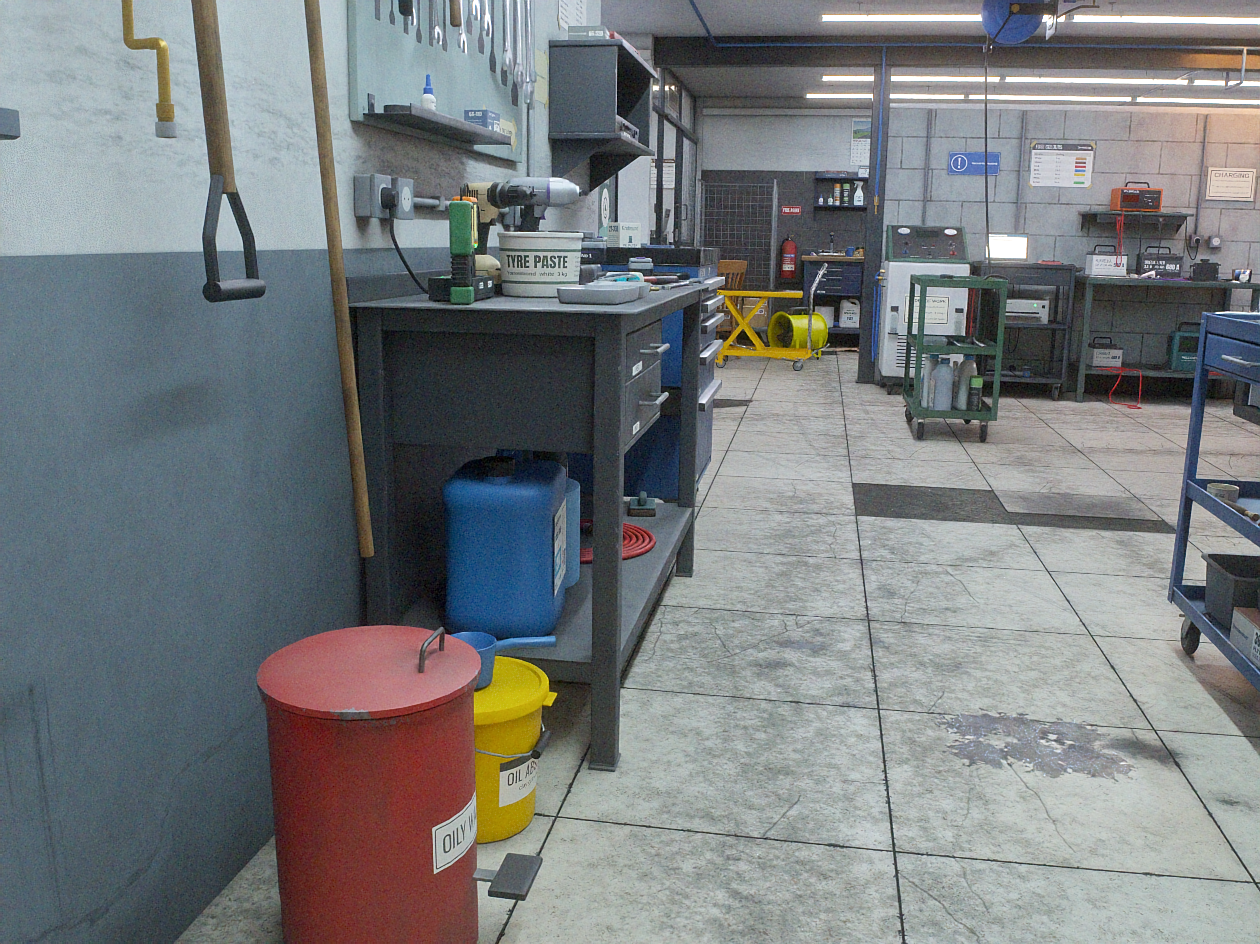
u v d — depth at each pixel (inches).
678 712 94.55
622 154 160.82
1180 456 216.04
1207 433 244.40
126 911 57.04
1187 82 336.79
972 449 219.33
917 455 211.99
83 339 51.65
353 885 55.93
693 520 131.74
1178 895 67.80
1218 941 63.06
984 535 154.04
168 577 59.86
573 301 82.29
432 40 93.47
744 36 306.23
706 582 130.84
